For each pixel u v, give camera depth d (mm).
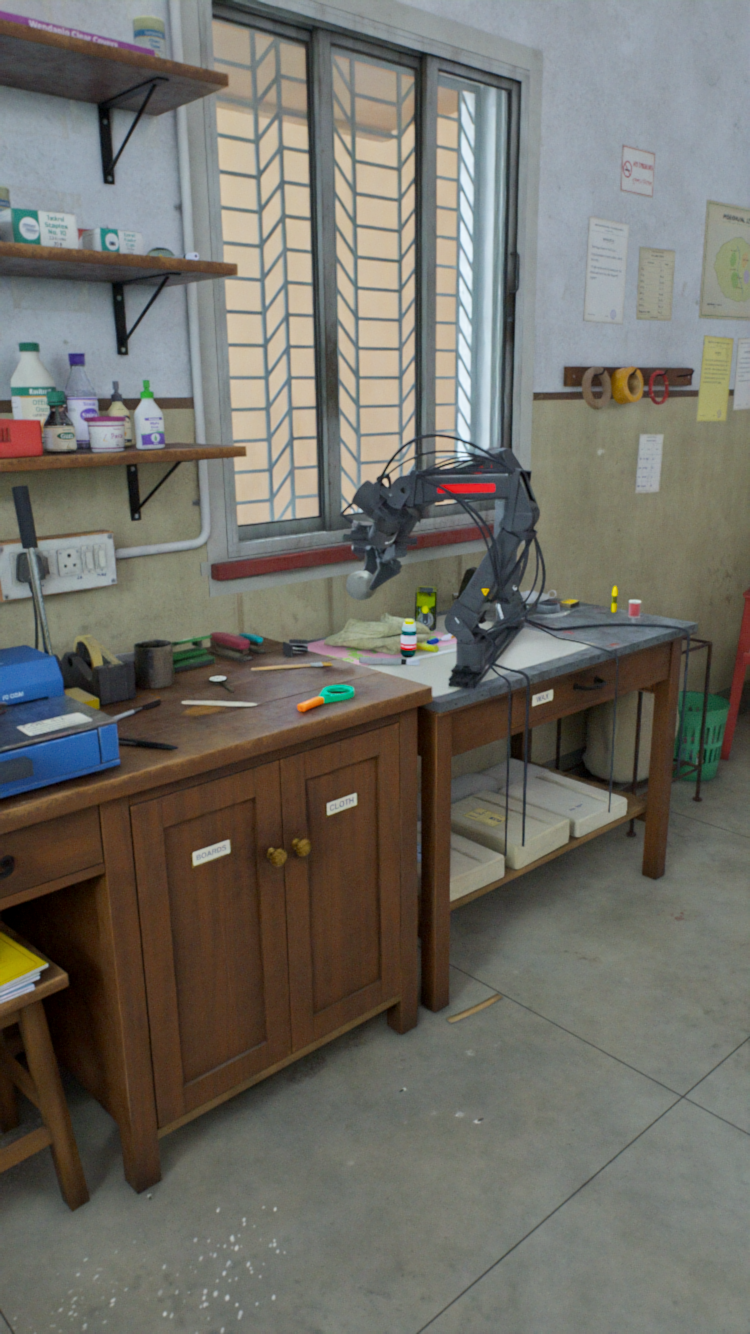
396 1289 1537
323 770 1825
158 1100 1712
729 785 3470
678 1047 2094
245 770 1701
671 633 2533
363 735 1878
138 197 1957
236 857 1734
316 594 2475
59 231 1648
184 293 2066
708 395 3540
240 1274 1567
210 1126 1885
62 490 1970
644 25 2899
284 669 2080
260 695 1902
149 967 1642
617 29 2822
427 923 2173
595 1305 1506
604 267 2994
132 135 1924
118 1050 1657
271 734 1691
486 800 2657
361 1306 1510
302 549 2411
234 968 1782
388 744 1930
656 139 3045
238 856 1736
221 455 1905
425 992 2227
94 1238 1637
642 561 3463
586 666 2301
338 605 2532
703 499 3661
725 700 3547
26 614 1970
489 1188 1730
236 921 1763
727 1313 1491
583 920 2599
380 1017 2207
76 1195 1693
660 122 3042
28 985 1541
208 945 1730
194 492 2177
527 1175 1758
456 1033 2149
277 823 1773
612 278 3031
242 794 1705
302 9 2118
